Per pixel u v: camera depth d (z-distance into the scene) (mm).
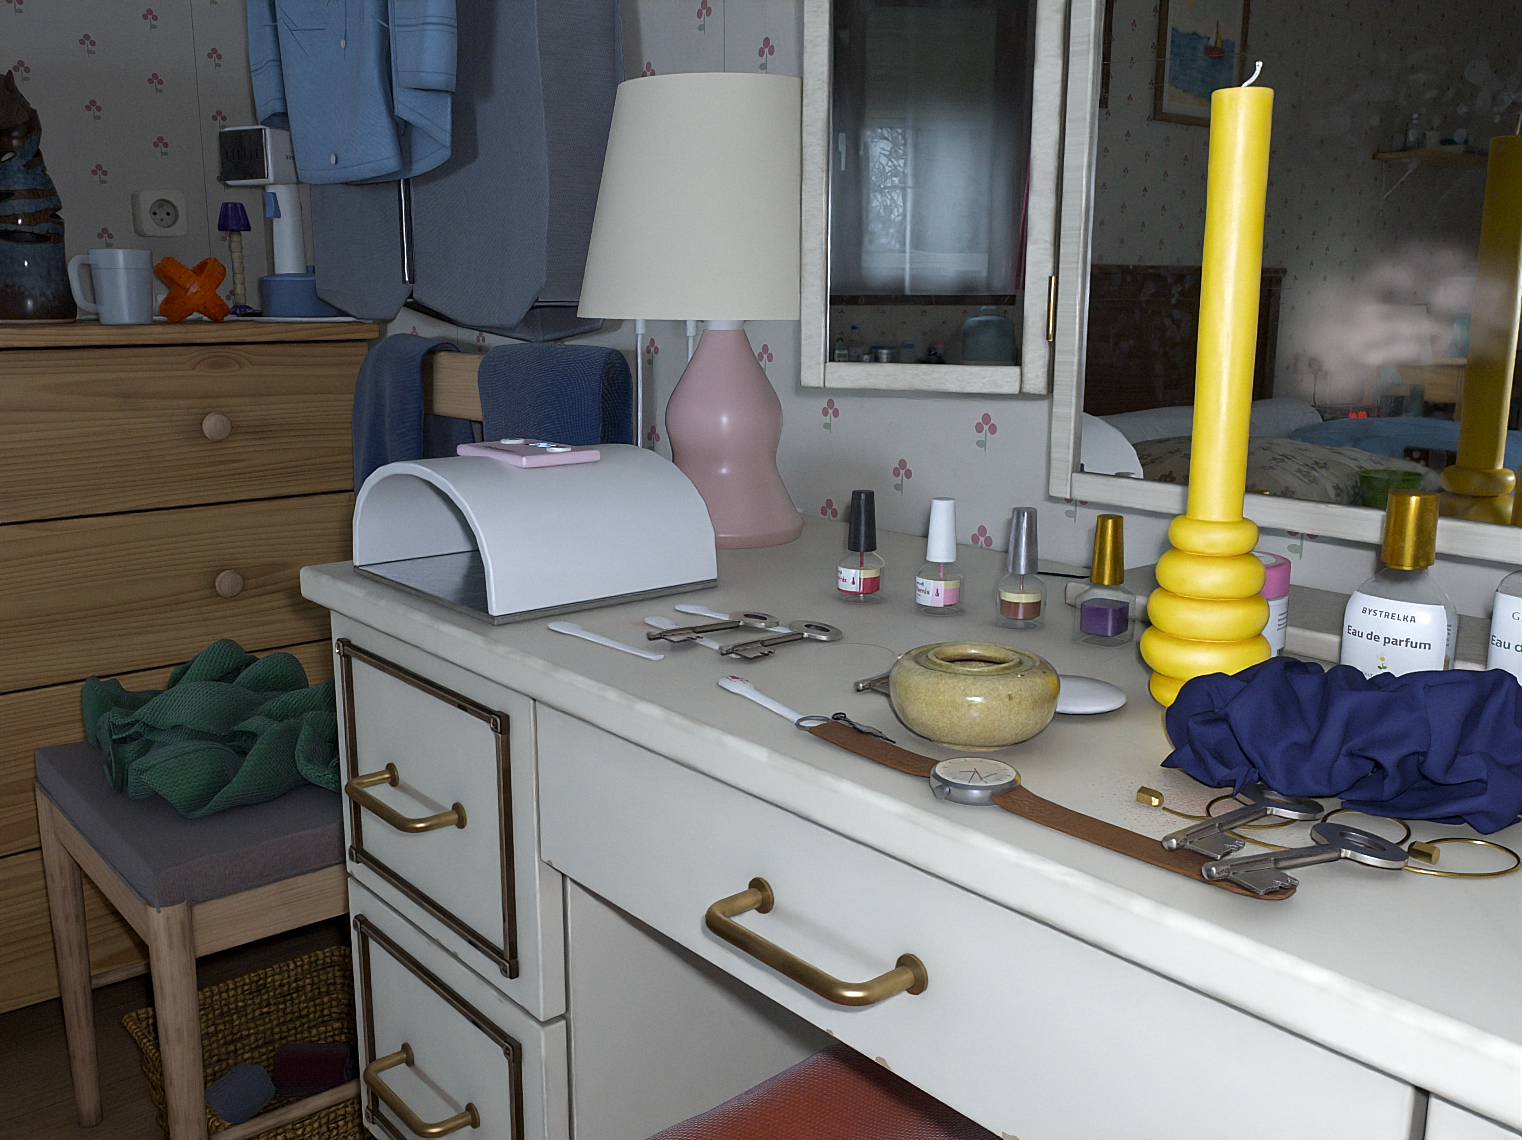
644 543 873
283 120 1607
